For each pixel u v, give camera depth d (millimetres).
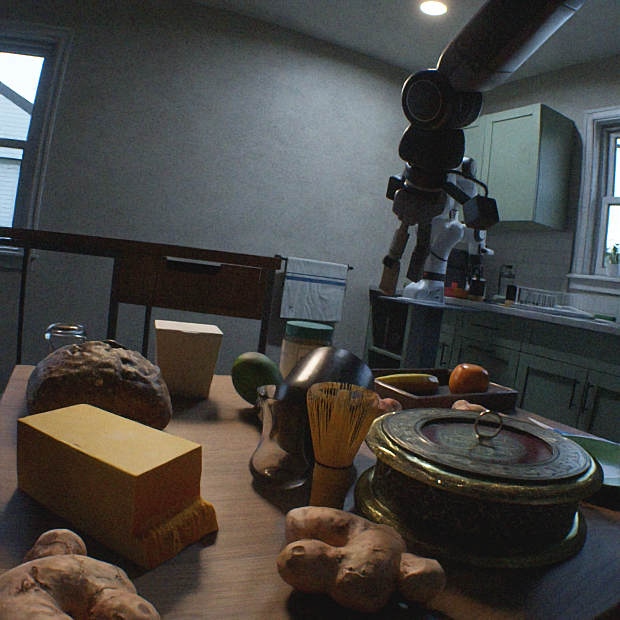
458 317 2512
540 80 2770
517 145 2563
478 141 2835
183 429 558
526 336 2102
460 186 2278
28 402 463
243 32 2648
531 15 315
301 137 2899
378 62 3067
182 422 582
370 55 3013
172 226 2633
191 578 283
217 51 2600
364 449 573
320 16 2560
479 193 2813
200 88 2592
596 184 2459
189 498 344
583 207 2482
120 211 2498
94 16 2268
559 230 2592
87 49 2286
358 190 3116
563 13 315
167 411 522
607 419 1692
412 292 2115
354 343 3243
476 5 2156
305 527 316
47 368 484
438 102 403
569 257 2557
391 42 2771
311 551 279
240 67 2673
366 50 2944
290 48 2789
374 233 3208
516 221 2572
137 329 2617
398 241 503
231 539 339
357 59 2996
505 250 2999
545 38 346
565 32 2191
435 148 430
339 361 527
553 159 2483
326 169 2999
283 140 2851
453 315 2547
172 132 2561
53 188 2325
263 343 1436
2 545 267
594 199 2461
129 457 312
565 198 2563
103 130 2397
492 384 898
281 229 2919
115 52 2355
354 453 396
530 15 315
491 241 3114
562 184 2539
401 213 486
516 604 280
